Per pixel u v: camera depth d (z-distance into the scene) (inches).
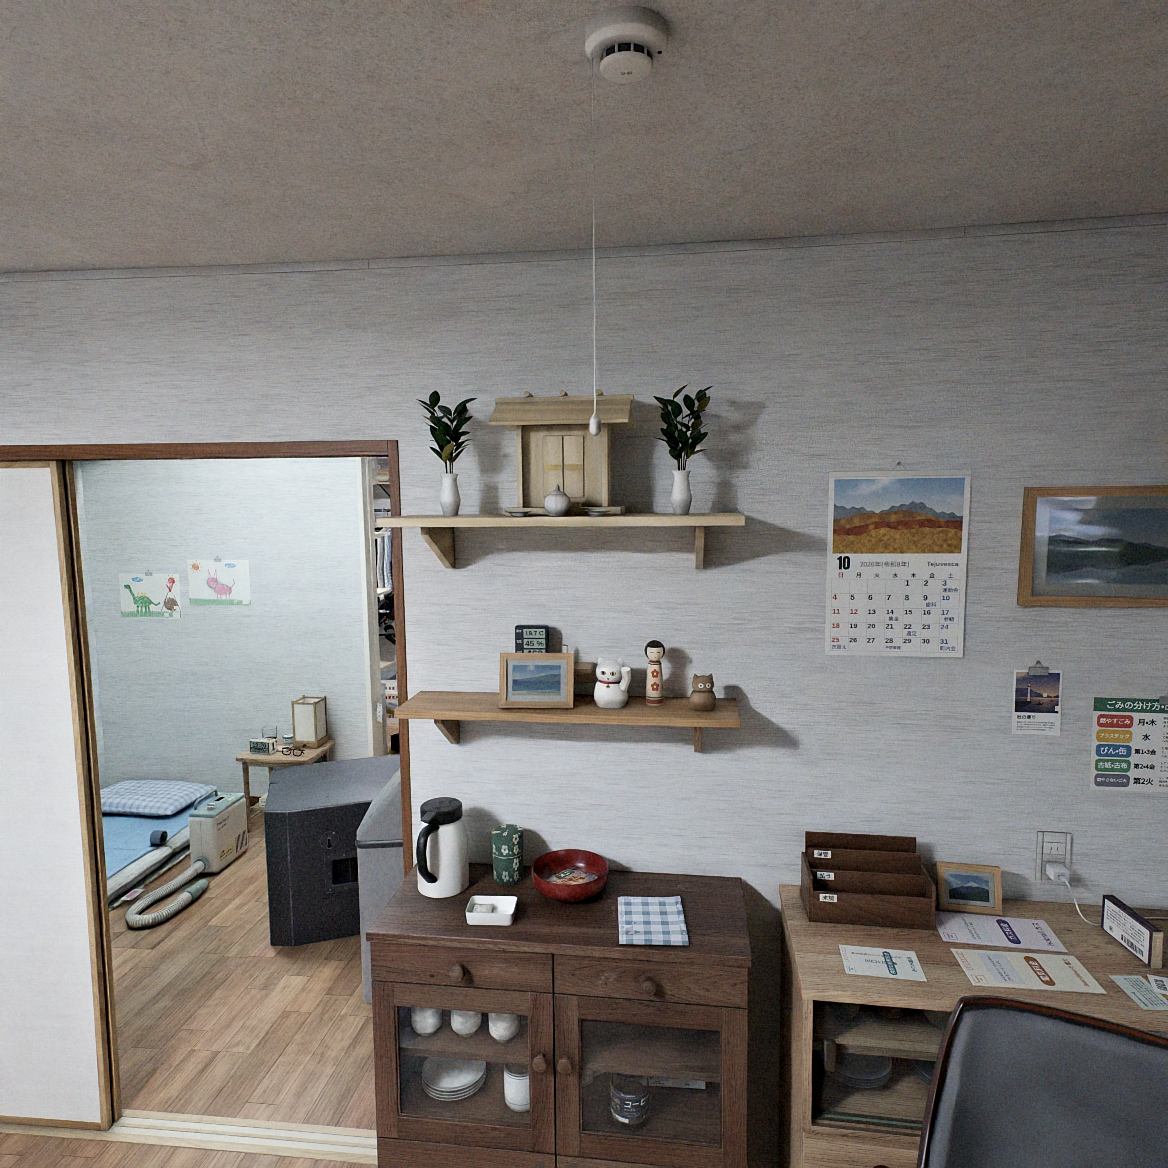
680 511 70.48
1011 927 70.84
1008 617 73.48
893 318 71.81
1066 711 73.78
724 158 54.79
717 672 77.66
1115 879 74.97
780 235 71.44
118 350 82.01
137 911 140.07
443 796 83.01
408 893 76.74
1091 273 69.34
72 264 79.28
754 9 38.13
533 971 68.77
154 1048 108.07
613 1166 69.86
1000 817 75.69
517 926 70.72
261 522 181.14
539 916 72.31
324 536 179.53
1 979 93.99
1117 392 70.14
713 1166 68.61
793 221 67.79
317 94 45.71
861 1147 63.54
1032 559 71.97
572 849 79.82
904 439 72.87
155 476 183.24
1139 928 66.28
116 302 81.43
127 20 38.87
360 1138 92.44
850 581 74.75
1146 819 73.98
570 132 50.57
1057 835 74.89
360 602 180.23
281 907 130.05
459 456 78.57
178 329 80.90
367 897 113.58
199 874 156.21
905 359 72.07
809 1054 64.08
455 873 75.93
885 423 72.93
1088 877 75.27
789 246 71.93
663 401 69.27
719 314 73.74
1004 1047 54.40
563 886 72.73
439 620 80.83
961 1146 54.26
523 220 66.66
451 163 55.13
